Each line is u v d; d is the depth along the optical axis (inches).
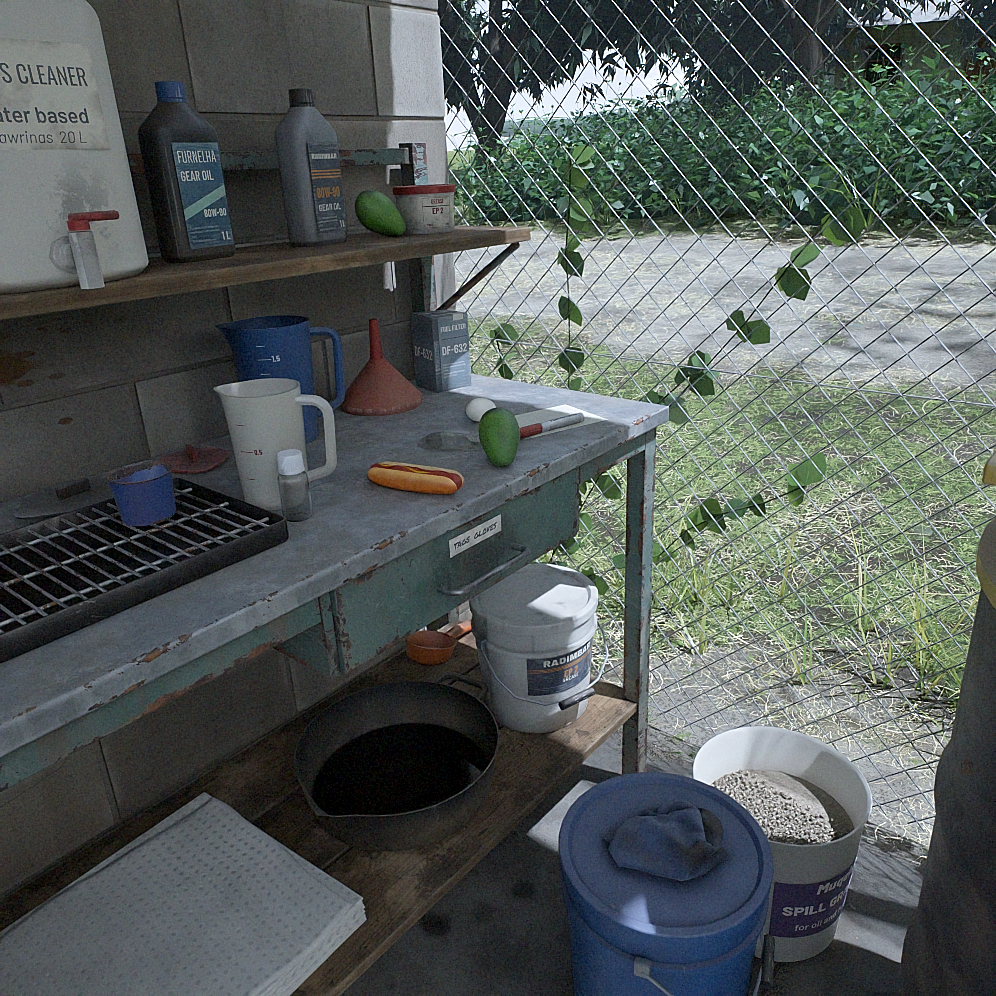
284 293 61.04
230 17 53.50
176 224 45.32
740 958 44.28
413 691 65.20
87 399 51.62
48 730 28.61
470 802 54.76
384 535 40.12
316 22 58.34
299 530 41.11
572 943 48.50
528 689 62.60
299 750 58.52
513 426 48.27
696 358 68.43
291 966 44.42
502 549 47.73
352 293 65.92
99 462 53.04
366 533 40.43
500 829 55.47
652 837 46.11
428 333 63.67
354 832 53.16
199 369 57.02
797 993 53.87
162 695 32.69
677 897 44.04
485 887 62.62
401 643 79.55
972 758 34.10
